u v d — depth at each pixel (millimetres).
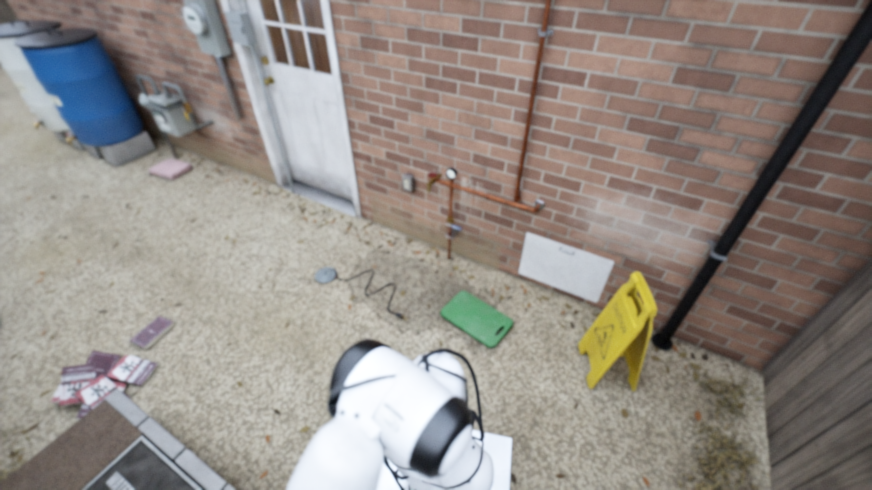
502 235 2515
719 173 1684
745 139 1568
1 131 4377
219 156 3781
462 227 2657
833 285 1707
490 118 2087
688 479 1725
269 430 1898
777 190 1612
